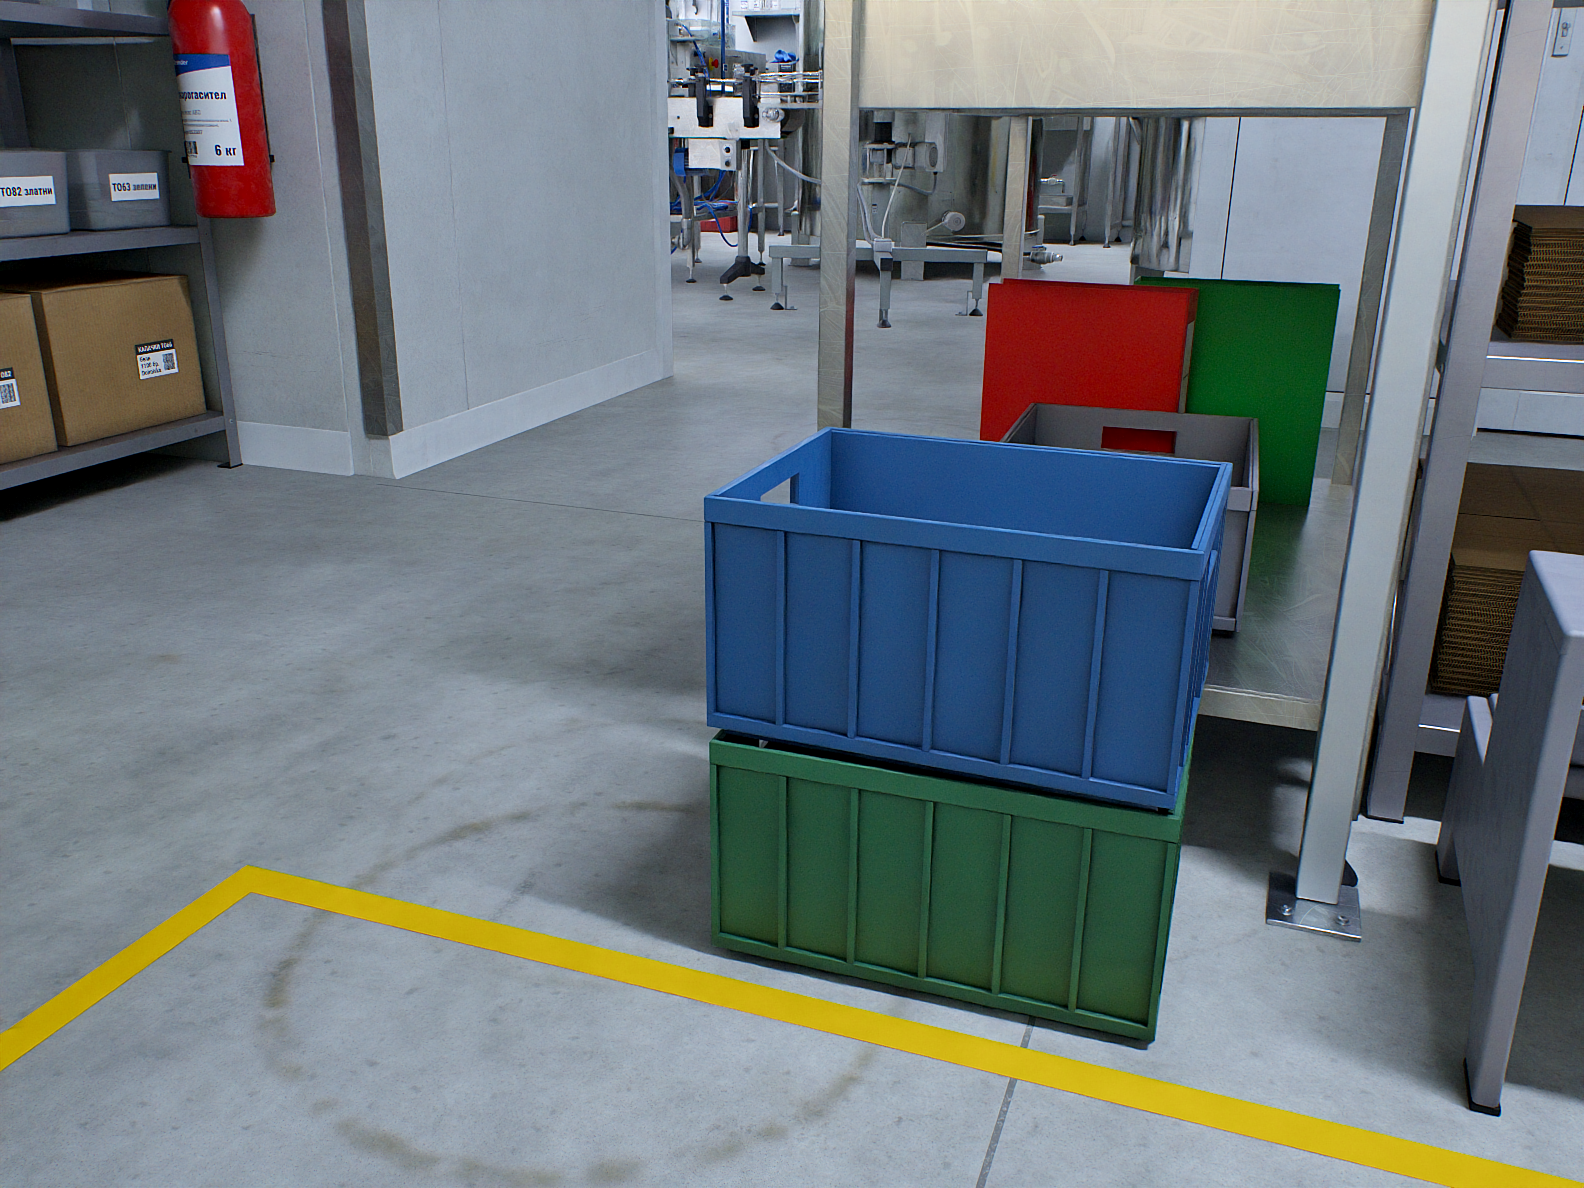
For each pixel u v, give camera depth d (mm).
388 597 2168
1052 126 8693
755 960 1231
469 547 2428
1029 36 1239
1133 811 1053
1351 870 1363
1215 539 1155
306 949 1243
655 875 1369
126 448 2691
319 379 2878
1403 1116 1046
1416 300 1128
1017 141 2125
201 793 1530
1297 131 3278
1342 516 1937
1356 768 1268
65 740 1659
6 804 1503
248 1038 1122
